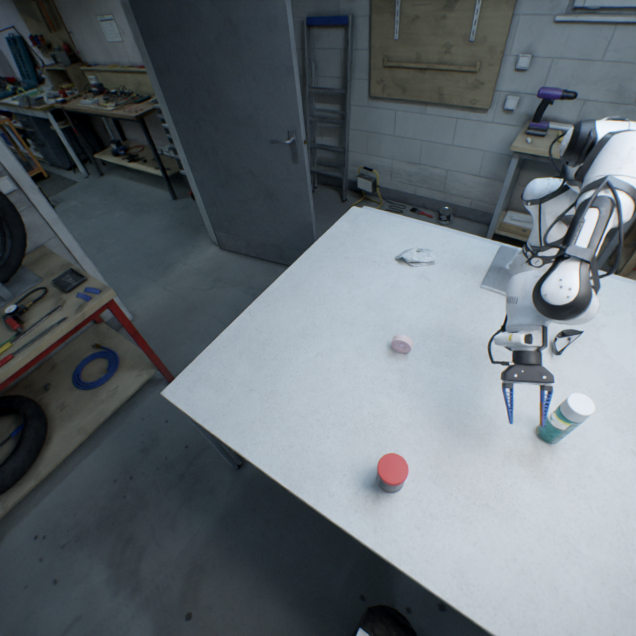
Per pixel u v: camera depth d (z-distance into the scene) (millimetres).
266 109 1824
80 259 2046
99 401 1864
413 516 823
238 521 1564
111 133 4443
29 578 1477
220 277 2737
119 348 2109
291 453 959
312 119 2953
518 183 2474
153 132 4016
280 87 1699
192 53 1771
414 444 939
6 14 4090
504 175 2494
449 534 789
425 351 1136
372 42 2351
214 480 1699
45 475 1621
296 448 967
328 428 996
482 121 2336
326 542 1473
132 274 2893
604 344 1078
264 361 1177
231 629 1303
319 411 1035
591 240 611
